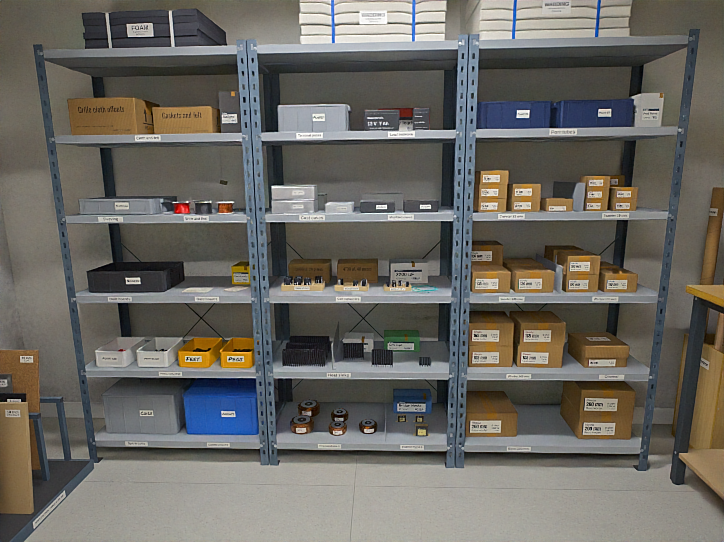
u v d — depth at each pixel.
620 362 2.256
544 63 2.237
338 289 2.259
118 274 2.255
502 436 2.362
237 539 1.884
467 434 2.363
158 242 2.621
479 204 2.114
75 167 2.557
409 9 1.959
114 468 2.348
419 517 1.992
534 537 1.877
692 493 2.121
